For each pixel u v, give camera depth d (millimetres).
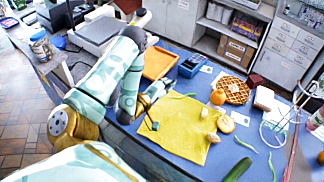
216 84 858
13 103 1741
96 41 891
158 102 785
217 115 757
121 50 350
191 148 652
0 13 914
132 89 448
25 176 163
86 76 313
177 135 686
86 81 302
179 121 729
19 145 1415
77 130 258
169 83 608
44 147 1453
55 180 165
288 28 1634
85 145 227
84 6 1139
